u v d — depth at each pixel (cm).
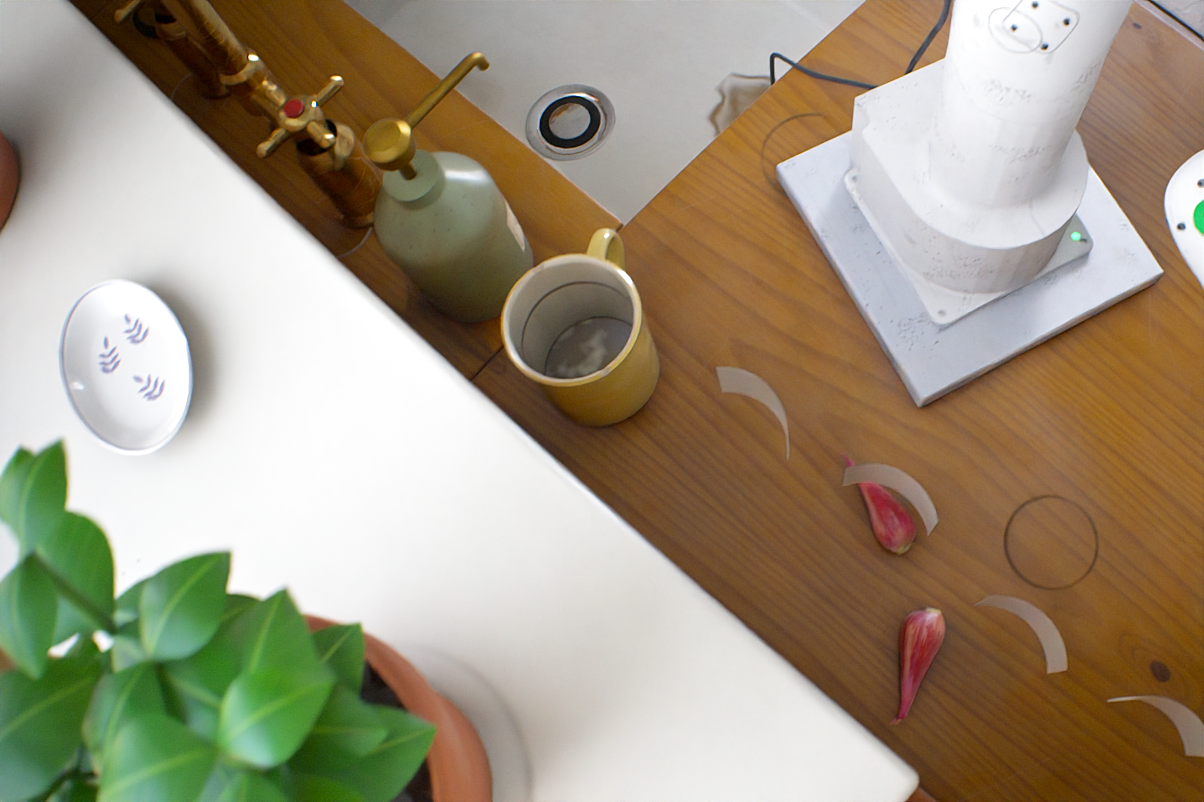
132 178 39.9
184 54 63.4
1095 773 61.1
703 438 64.5
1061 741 61.4
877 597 62.8
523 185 67.8
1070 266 66.4
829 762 36.2
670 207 67.9
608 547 37.5
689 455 64.2
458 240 55.9
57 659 18.8
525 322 59.0
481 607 36.8
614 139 98.0
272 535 36.9
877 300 65.2
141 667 17.2
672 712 36.3
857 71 70.9
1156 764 61.4
